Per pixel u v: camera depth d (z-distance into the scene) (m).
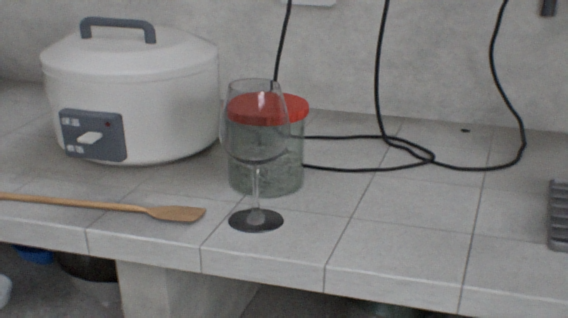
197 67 1.039
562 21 1.145
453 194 1.017
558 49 1.170
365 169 1.081
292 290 1.404
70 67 1.004
